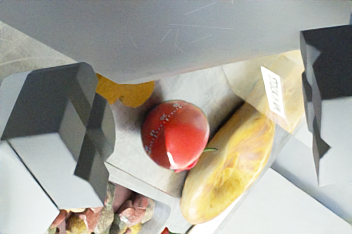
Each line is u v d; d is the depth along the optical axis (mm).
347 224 1955
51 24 90
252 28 80
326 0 65
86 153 64
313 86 54
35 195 62
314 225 1999
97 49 96
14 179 58
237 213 2121
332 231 1964
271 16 76
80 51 98
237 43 87
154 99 406
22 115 58
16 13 103
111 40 91
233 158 690
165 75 114
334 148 53
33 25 104
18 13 101
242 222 2099
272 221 2062
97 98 72
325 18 70
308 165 2151
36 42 246
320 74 51
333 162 56
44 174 61
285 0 70
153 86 368
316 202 2035
